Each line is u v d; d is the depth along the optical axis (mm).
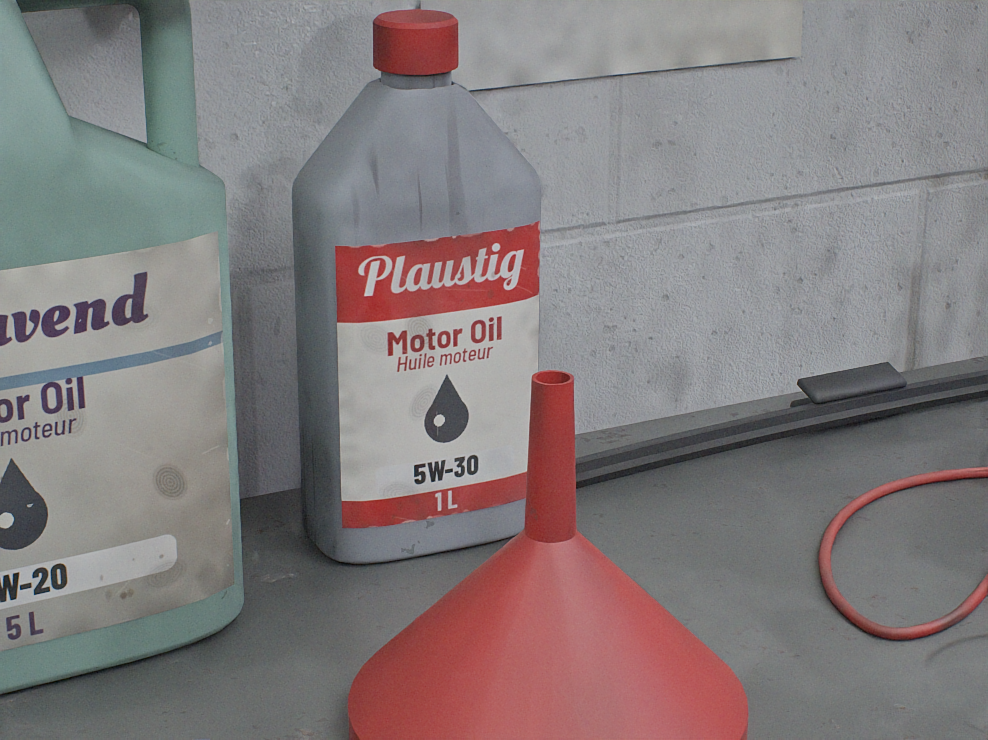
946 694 771
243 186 913
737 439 987
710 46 1001
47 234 712
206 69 887
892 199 1092
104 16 858
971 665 792
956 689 774
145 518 768
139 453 758
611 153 999
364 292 825
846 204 1078
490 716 688
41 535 747
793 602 842
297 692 769
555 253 1002
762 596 847
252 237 923
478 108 833
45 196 707
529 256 854
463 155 828
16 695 766
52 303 720
